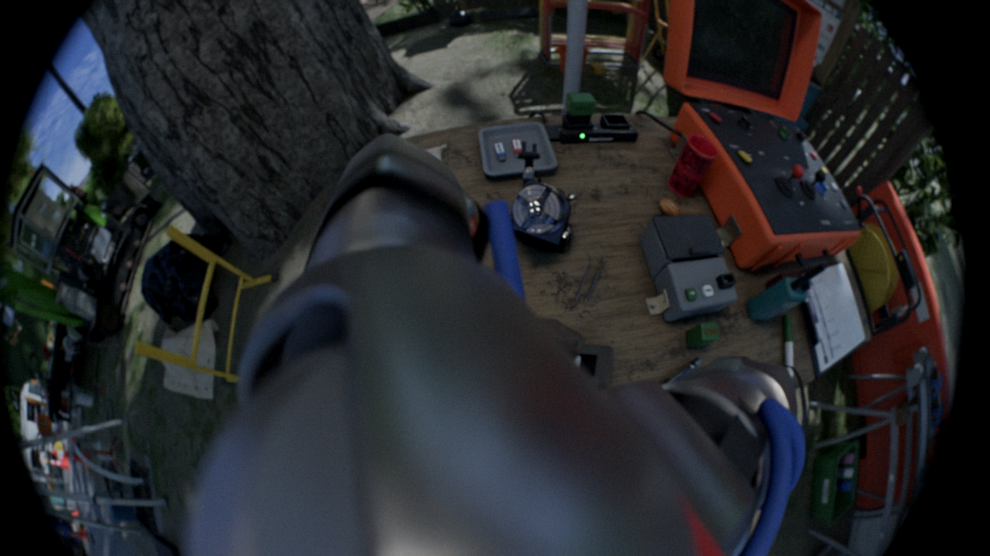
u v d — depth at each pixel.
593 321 0.409
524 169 0.414
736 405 0.053
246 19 0.669
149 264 1.160
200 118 0.836
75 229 1.044
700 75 0.420
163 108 0.644
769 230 0.302
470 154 0.565
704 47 0.360
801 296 0.255
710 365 0.090
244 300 1.513
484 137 0.564
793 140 0.361
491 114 1.792
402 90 1.986
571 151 0.537
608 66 1.965
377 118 1.708
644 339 0.387
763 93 0.399
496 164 0.540
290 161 1.450
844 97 0.481
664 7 1.831
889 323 0.369
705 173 0.432
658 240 0.378
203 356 1.380
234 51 0.767
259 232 1.462
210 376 1.341
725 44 0.335
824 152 0.854
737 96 0.437
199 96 0.761
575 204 0.487
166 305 1.430
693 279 0.346
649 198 0.474
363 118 1.592
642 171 0.499
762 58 0.322
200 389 1.309
